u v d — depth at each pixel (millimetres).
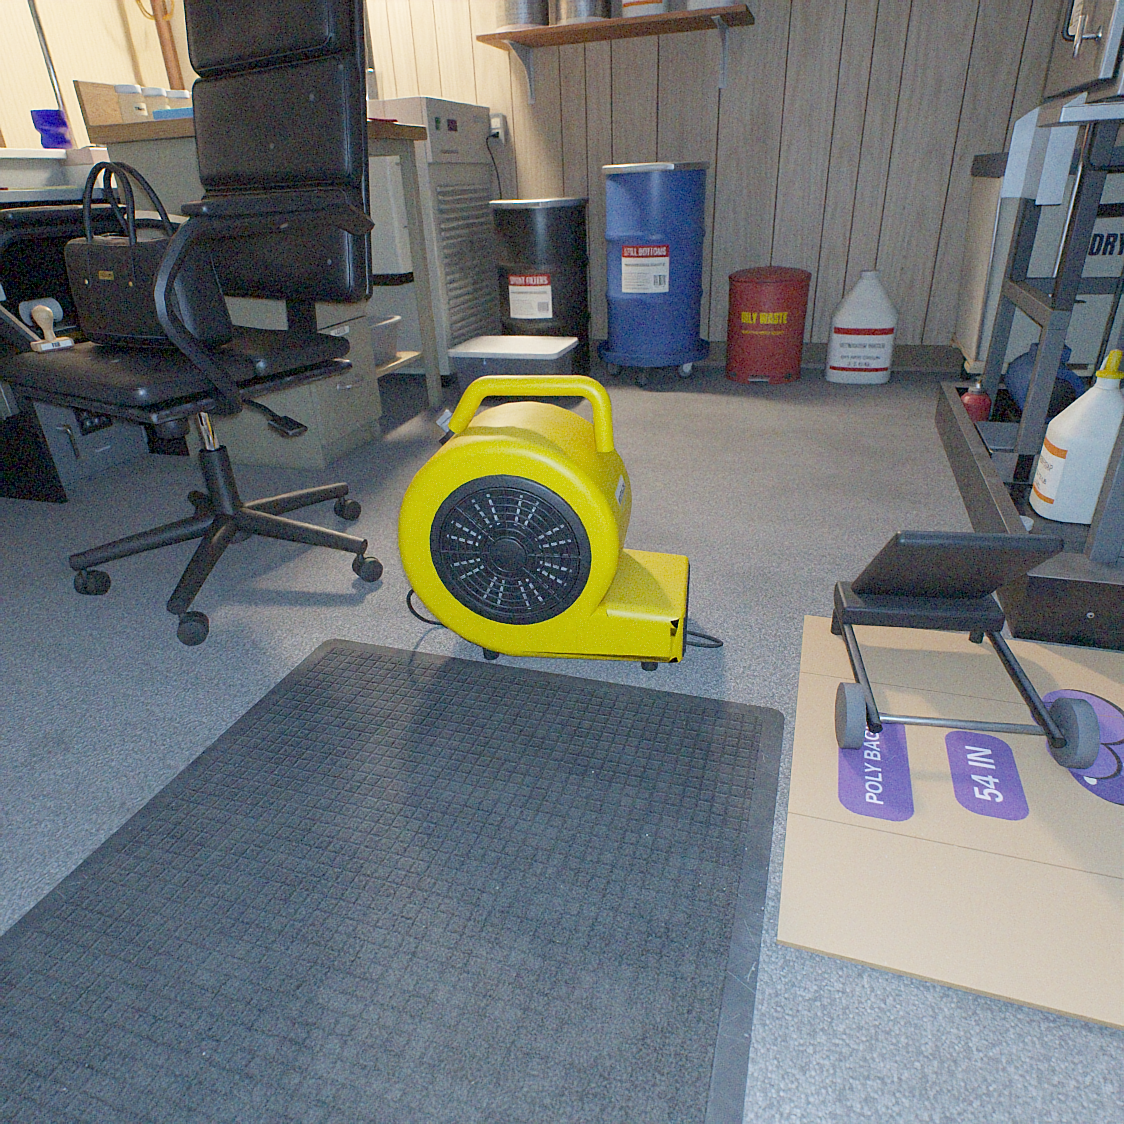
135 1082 690
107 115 1960
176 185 1947
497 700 1176
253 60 1431
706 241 2996
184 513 1951
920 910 811
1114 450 1199
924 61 2539
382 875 886
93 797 1032
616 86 2860
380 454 2315
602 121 2927
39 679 1295
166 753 1107
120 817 996
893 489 1886
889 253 2814
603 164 2993
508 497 1115
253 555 1704
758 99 2734
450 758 1062
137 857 926
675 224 2640
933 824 915
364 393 2314
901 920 801
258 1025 732
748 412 2546
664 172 2561
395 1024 727
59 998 766
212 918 843
